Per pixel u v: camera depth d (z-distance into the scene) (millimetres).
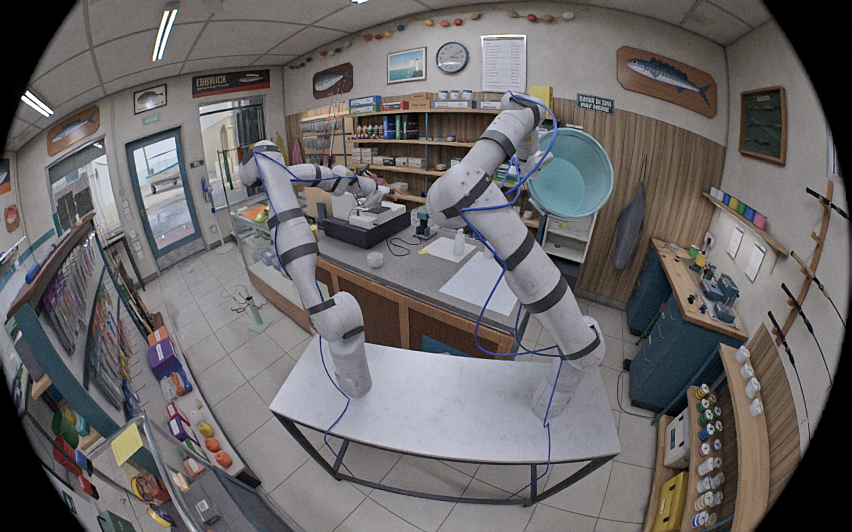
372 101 2562
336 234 1476
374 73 2649
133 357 860
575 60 1550
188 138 2592
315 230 1440
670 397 1072
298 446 1196
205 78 2397
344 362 613
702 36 640
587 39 1383
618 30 1170
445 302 997
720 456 409
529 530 751
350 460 1164
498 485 1021
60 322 214
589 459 484
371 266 1212
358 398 690
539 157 627
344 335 566
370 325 1347
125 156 1796
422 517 884
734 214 839
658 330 1238
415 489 1030
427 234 1496
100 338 470
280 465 1063
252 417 1308
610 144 1728
